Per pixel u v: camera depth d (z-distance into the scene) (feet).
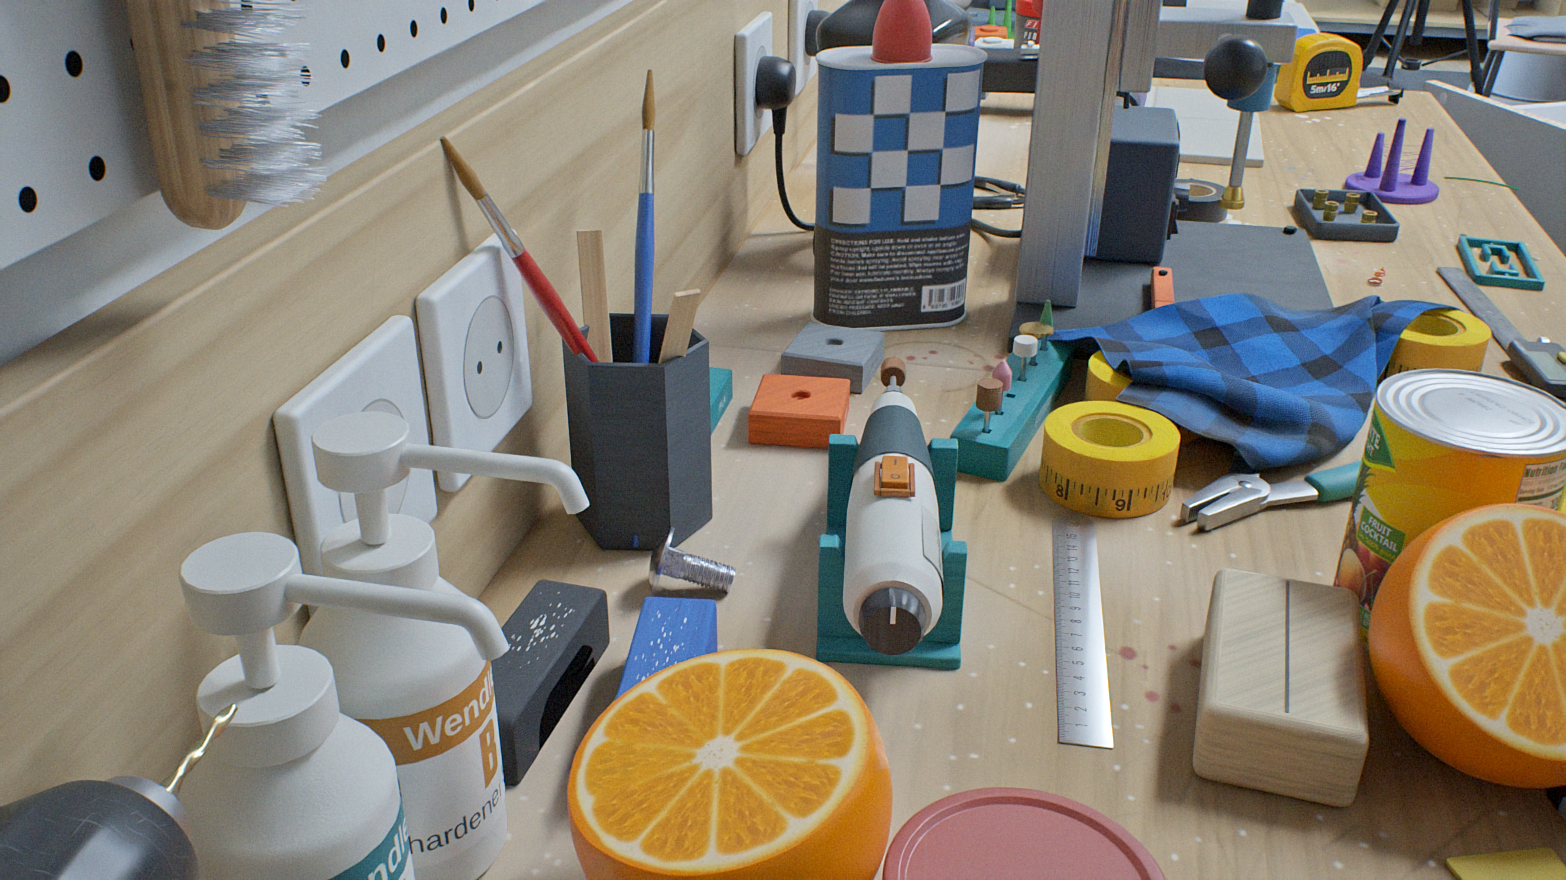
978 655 1.869
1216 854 1.545
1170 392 2.351
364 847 1.184
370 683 1.335
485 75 2.009
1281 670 1.660
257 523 1.400
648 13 2.478
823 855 1.245
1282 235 3.275
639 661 1.691
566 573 2.046
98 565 1.167
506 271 1.884
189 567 1.098
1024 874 1.335
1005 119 4.383
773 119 3.291
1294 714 1.587
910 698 1.786
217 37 1.143
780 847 1.232
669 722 1.400
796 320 2.917
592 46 2.216
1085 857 1.356
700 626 1.756
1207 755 1.628
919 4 2.613
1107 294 2.941
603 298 2.079
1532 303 3.004
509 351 1.921
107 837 0.713
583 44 2.220
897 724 1.740
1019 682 1.817
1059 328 2.777
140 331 1.190
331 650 1.349
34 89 1.037
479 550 1.967
